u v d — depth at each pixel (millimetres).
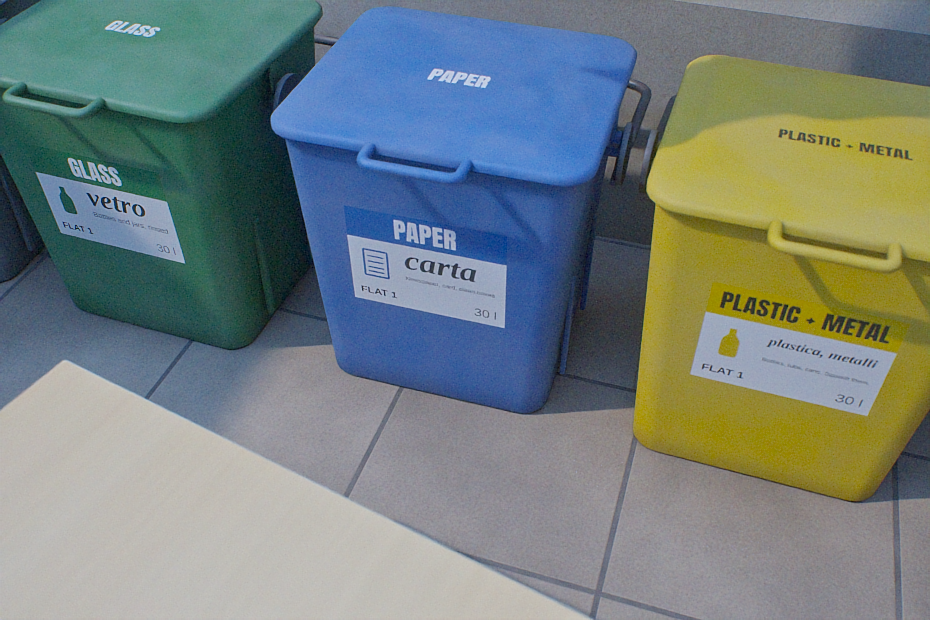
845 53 1247
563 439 1235
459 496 1165
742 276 972
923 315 931
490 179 999
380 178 1044
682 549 1109
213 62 1120
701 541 1117
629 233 1546
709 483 1182
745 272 968
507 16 1364
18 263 1475
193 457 789
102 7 1233
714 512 1149
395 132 1016
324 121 1032
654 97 1374
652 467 1201
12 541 725
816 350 1008
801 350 1015
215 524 738
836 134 1004
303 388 1301
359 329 1240
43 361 1338
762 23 1256
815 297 960
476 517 1141
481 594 694
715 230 944
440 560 715
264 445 1224
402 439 1233
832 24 1228
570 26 1344
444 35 1177
